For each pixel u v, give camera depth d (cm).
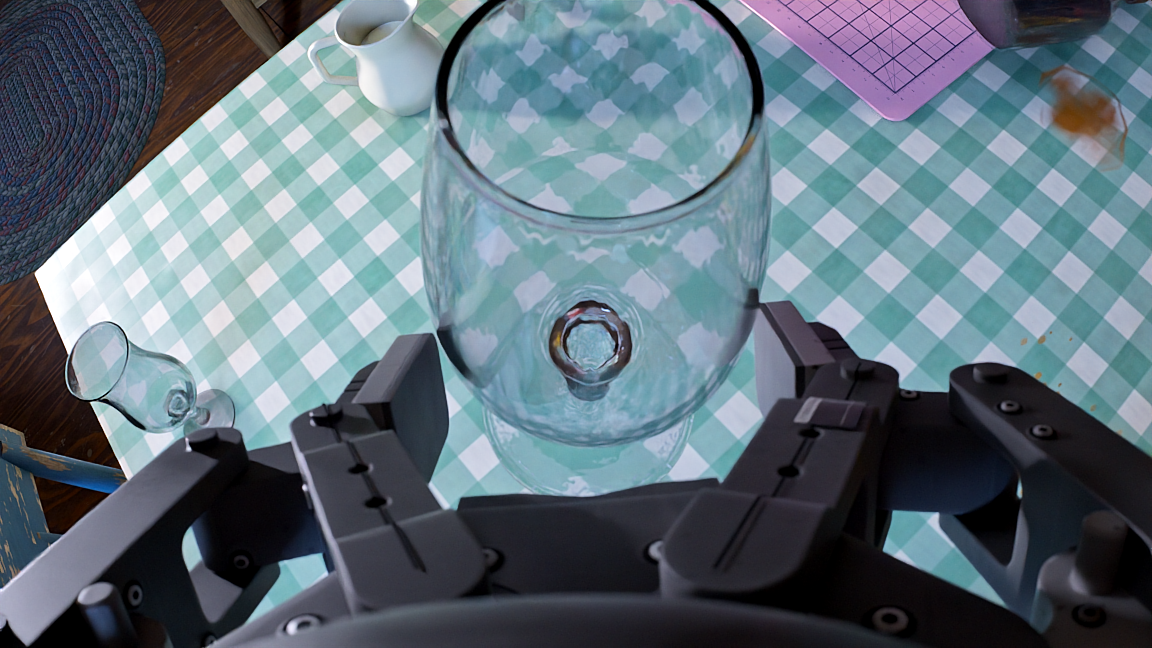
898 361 54.2
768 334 14.4
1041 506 8.8
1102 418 49.6
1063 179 56.5
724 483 8.1
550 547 8.4
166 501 9.9
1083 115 58.0
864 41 64.2
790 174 61.2
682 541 6.8
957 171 58.5
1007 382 10.6
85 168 184.7
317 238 67.7
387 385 13.4
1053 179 56.7
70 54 205.8
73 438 155.7
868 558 7.6
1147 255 52.9
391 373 13.9
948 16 63.6
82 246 73.7
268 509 11.5
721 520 7.0
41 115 198.0
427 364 15.4
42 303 171.8
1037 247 55.0
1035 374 51.7
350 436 11.4
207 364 65.3
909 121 60.9
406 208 66.9
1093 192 55.6
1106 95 58.3
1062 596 7.3
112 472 67.3
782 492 7.8
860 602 6.9
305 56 76.6
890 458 11.2
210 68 188.3
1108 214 54.7
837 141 61.5
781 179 61.2
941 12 63.9
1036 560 8.9
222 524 11.4
